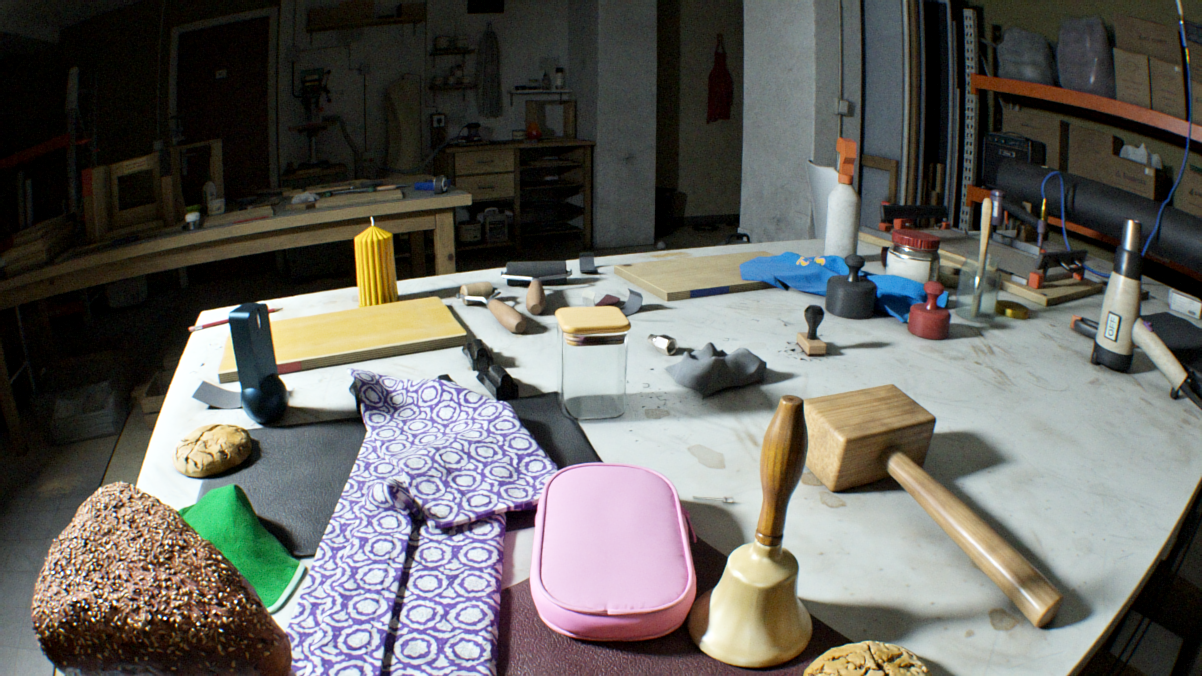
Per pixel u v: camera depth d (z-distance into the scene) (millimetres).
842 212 1288
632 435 650
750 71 3362
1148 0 2007
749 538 492
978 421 658
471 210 5256
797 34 2956
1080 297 1177
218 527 426
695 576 416
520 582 442
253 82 4140
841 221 1295
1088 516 463
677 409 703
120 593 175
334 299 1074
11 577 1217
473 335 909
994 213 1678
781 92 3174
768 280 1124
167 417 647
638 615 375
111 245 1960
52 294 1849
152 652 167
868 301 977
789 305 1047
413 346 842
